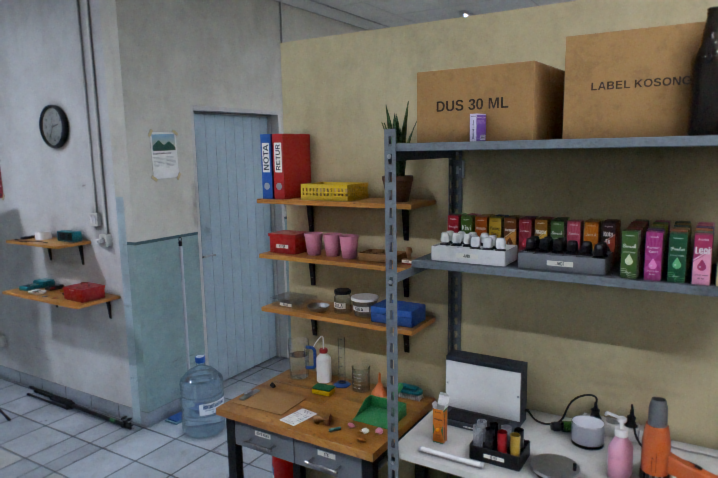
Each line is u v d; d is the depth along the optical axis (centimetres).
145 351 375.9
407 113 201.3
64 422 391.7
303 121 238.5
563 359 196.4
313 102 234.7
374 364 236.9
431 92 166.1
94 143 370.4
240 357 468.9
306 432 198.7
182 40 385.2
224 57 418.2
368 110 222.1
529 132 152.0
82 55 362.9
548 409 201.5
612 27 174.9
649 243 148.8
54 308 420.6
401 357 229.7
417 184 215.6
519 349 203.9
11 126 416.7
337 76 227.1
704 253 142.8
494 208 201.6
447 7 524.2
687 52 132.3
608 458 161.0
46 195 406.1
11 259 441.9
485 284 207.2
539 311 198.4
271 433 210.4
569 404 190.8
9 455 350.4
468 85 159.5
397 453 176.5
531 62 149.3
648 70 136.5
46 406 417.2
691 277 152.3
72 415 401.9
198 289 411.2
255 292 479.2
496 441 172.1
